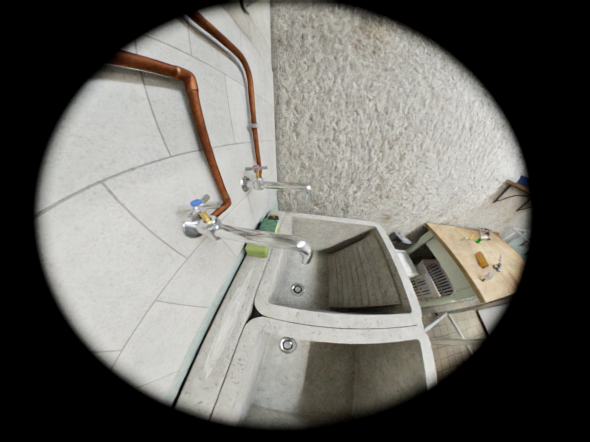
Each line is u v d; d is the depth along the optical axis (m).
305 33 0.143
